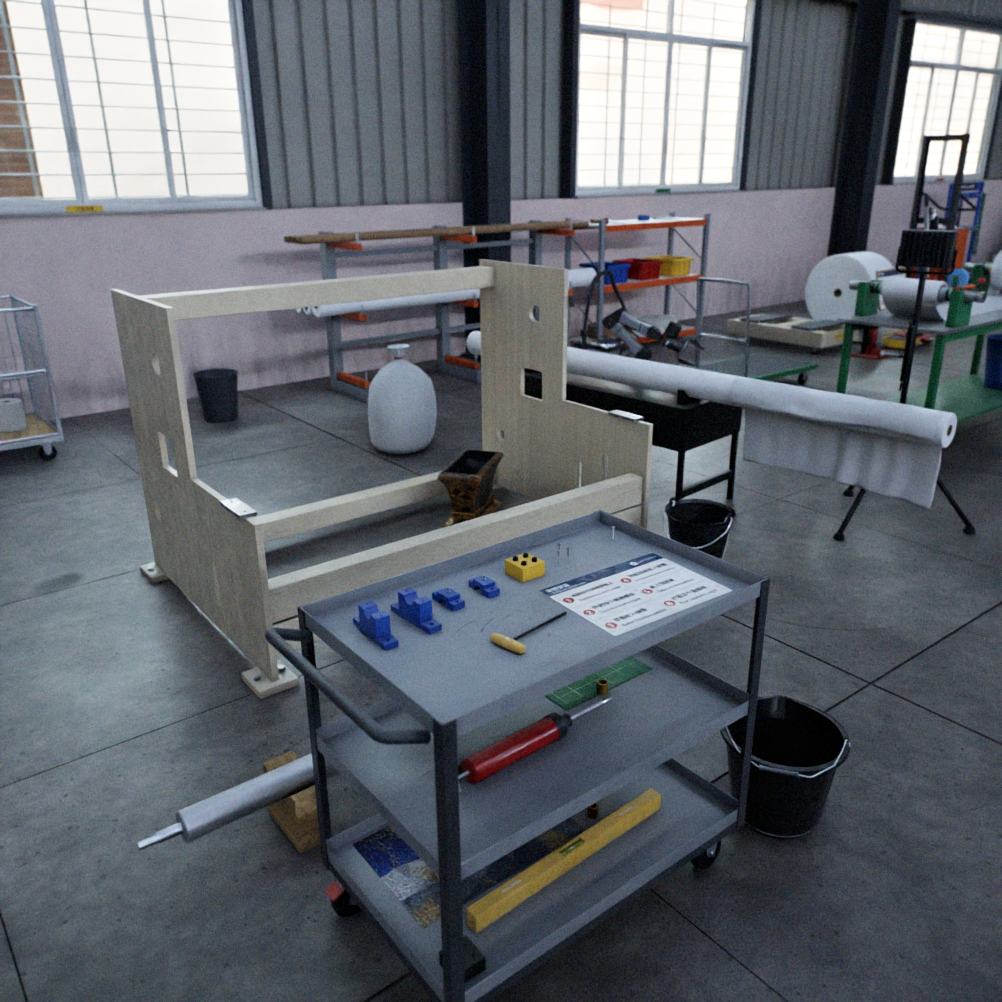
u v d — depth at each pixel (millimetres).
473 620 1888
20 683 3122
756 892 2192
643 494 4034
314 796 2303
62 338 6330
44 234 6087
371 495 4448
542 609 1932
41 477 5223
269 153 7046
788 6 10275
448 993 1696
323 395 7063
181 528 3519
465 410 6582
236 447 5753
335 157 7410
